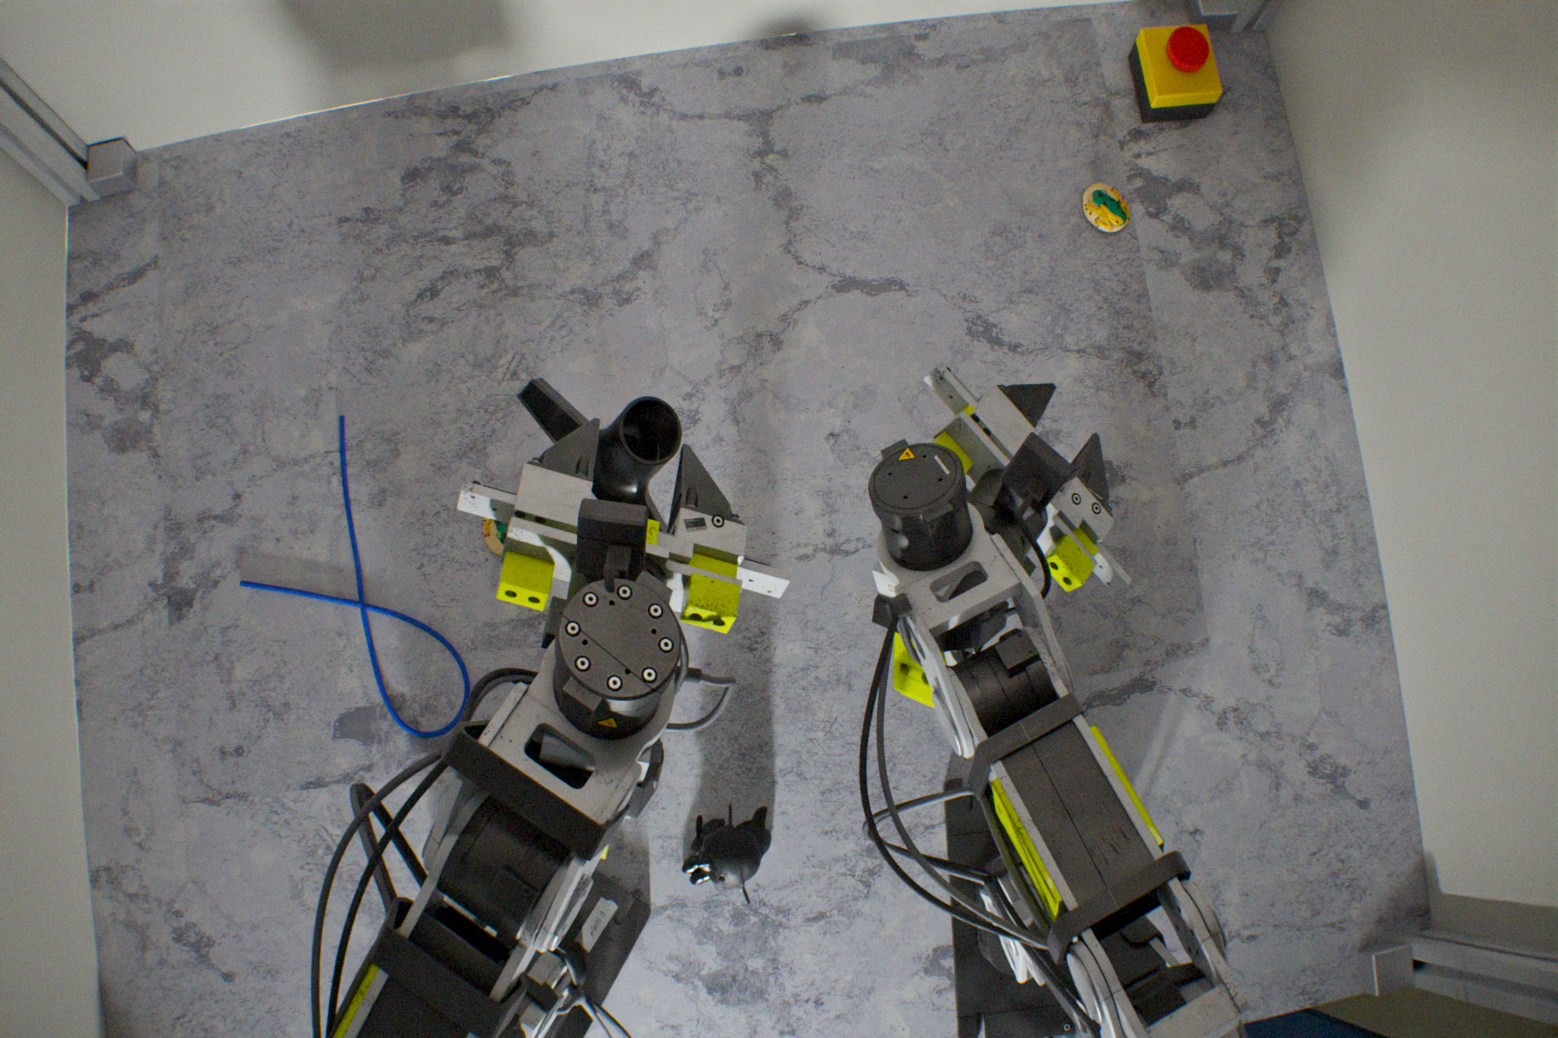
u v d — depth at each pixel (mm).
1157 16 1264
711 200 1229
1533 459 900
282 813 1142
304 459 1190
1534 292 869
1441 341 1017
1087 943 730
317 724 1153
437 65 1206
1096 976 715
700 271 1218
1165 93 1193
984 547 863
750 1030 1117
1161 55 1199
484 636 1166
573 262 1219
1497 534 965
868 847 1141
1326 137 1170
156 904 1127
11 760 1022
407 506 1184
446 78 1232
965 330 1211
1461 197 950
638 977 1123
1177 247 1226
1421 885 1136
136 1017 1111
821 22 1242
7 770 1013
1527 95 834
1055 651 830
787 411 1198
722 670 1163
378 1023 677
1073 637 1169
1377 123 1067
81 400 1199
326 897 704
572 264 1219
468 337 1208
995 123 1243
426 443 1192
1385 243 1089
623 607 666
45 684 1101
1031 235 1226
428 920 679
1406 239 1050
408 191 1230
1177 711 1160
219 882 1131
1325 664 1167
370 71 1193
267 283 1216
